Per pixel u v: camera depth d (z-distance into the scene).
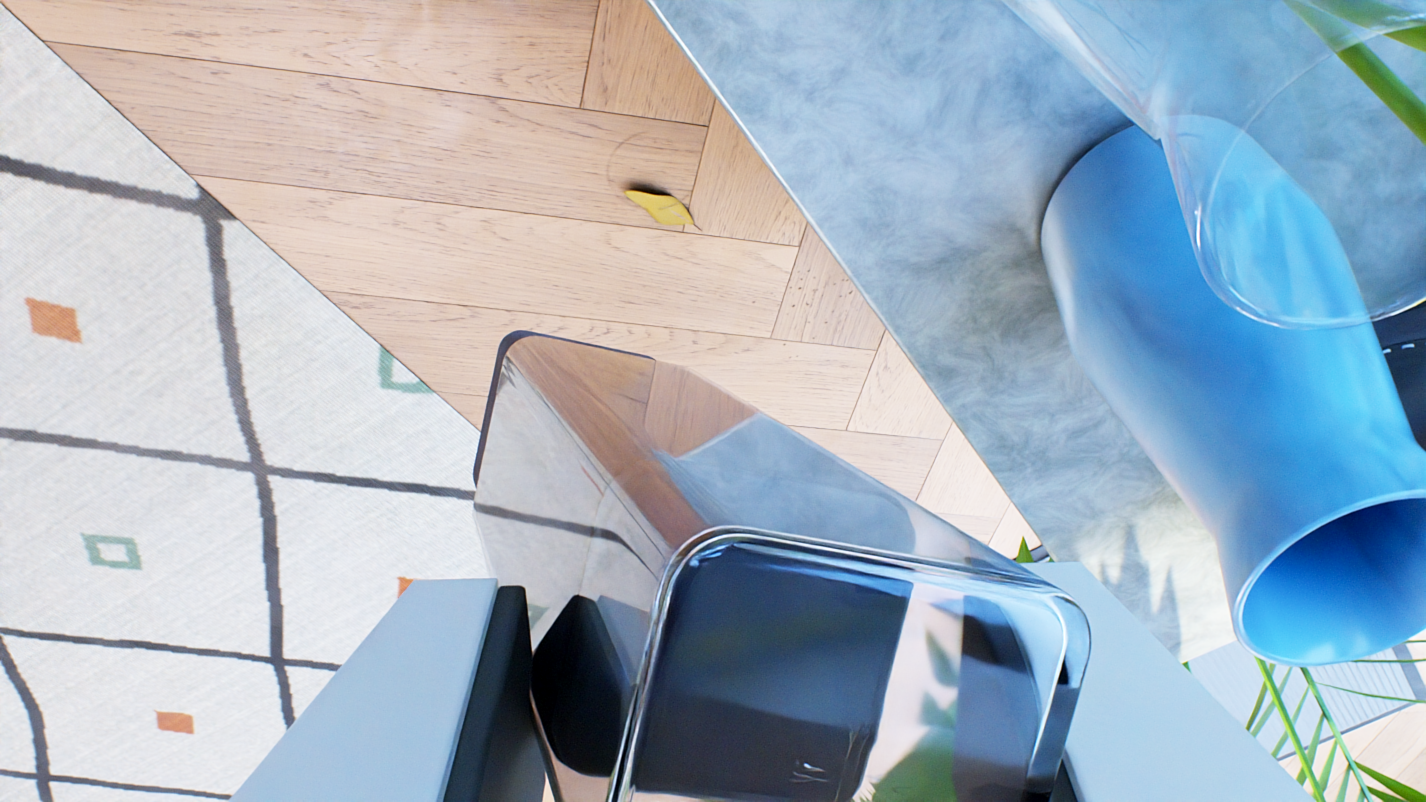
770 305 1.618
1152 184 0.412
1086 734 0.076
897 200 0.456
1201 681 2.257
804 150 0.439
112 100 1.353
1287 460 0.345
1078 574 0.093
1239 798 0.071
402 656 0.087
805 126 0.433
